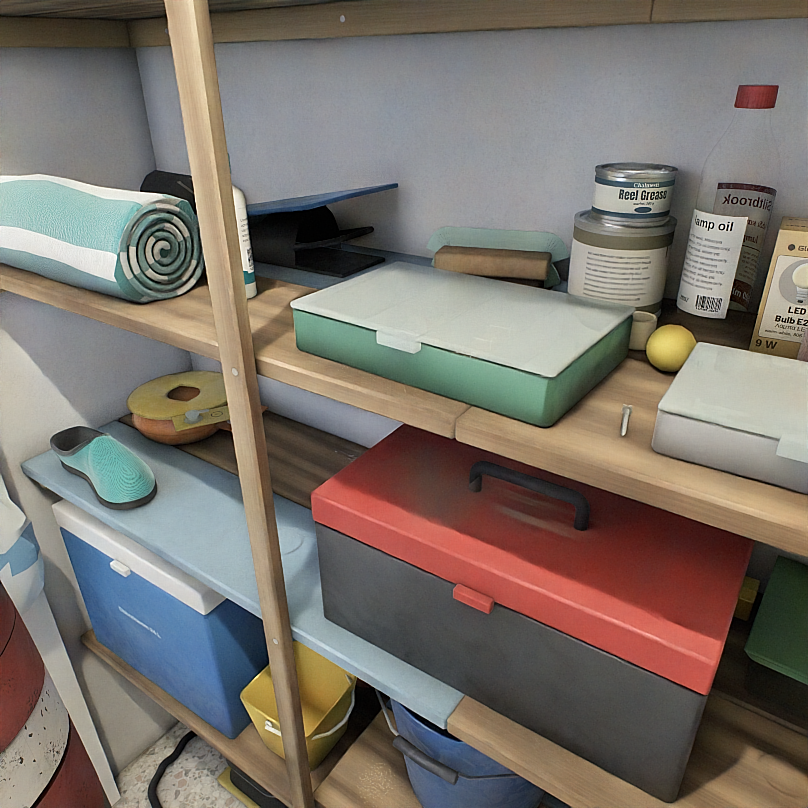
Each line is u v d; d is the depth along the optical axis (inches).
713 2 23.61
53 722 10.92
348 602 29.60
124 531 38.23
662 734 22.02
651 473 17.05
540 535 25.18
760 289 27.23
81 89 41.30
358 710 45.80
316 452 44.89
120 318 29.00
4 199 32.63
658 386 21.55
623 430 18.67
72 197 30.45
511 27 28.10
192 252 31.18
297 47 35.91
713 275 24.12
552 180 30.56
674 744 21.89
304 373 23.16
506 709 26.23
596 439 18.62
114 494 38.88
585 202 30.07
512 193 31.98
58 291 31.83
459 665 26.82
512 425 19.41
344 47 34.20
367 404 21.88
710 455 16.97
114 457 40.20
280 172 40.27
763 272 26.92
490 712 26.75
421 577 25.95
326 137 37.18
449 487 28.12
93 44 40.35
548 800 37.45
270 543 27.91
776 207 25.74
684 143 26.74
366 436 45.25
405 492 27.85
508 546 24.64
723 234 23.39
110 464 39.84
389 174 35.69
